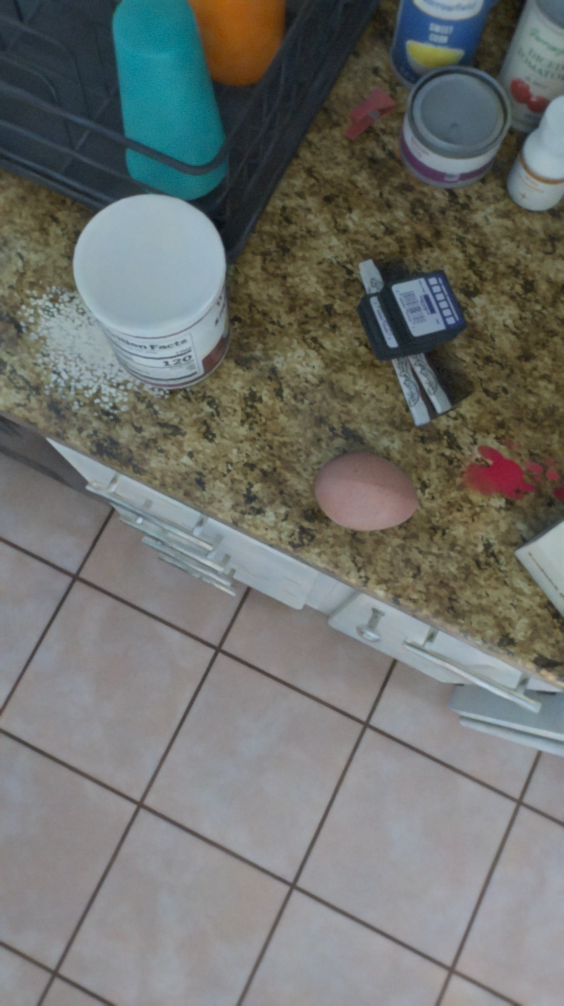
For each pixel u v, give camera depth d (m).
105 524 1.521
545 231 0.649
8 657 1.463
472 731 1.443
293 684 1.458
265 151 0.658
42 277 0.635
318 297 0.634
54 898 1.374
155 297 0.511
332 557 0.588
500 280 0.639
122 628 1.477
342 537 0.591
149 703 1.448
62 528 1.517
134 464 0.602
